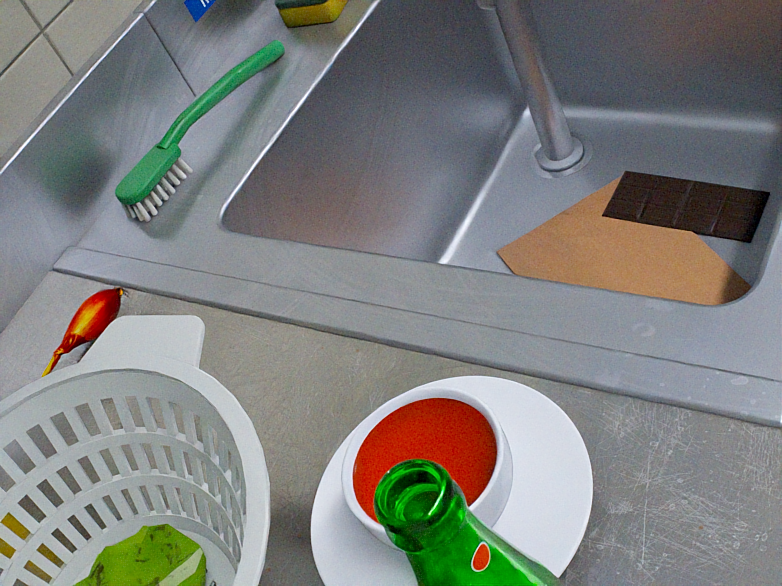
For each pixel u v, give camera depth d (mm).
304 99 893
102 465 573
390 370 625
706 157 1072
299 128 891
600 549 491
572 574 488
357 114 959
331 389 633
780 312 553
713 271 961
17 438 564
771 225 974
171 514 575
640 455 519
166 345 543
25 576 564
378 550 528
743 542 464
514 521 511
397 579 511
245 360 680
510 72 1193
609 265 1018
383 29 976
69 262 843
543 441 532
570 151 1145
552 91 1082
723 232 985
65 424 705
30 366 767
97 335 748
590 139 1163
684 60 1063
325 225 941
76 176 860
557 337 603
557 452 523
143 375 539
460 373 602
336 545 535
